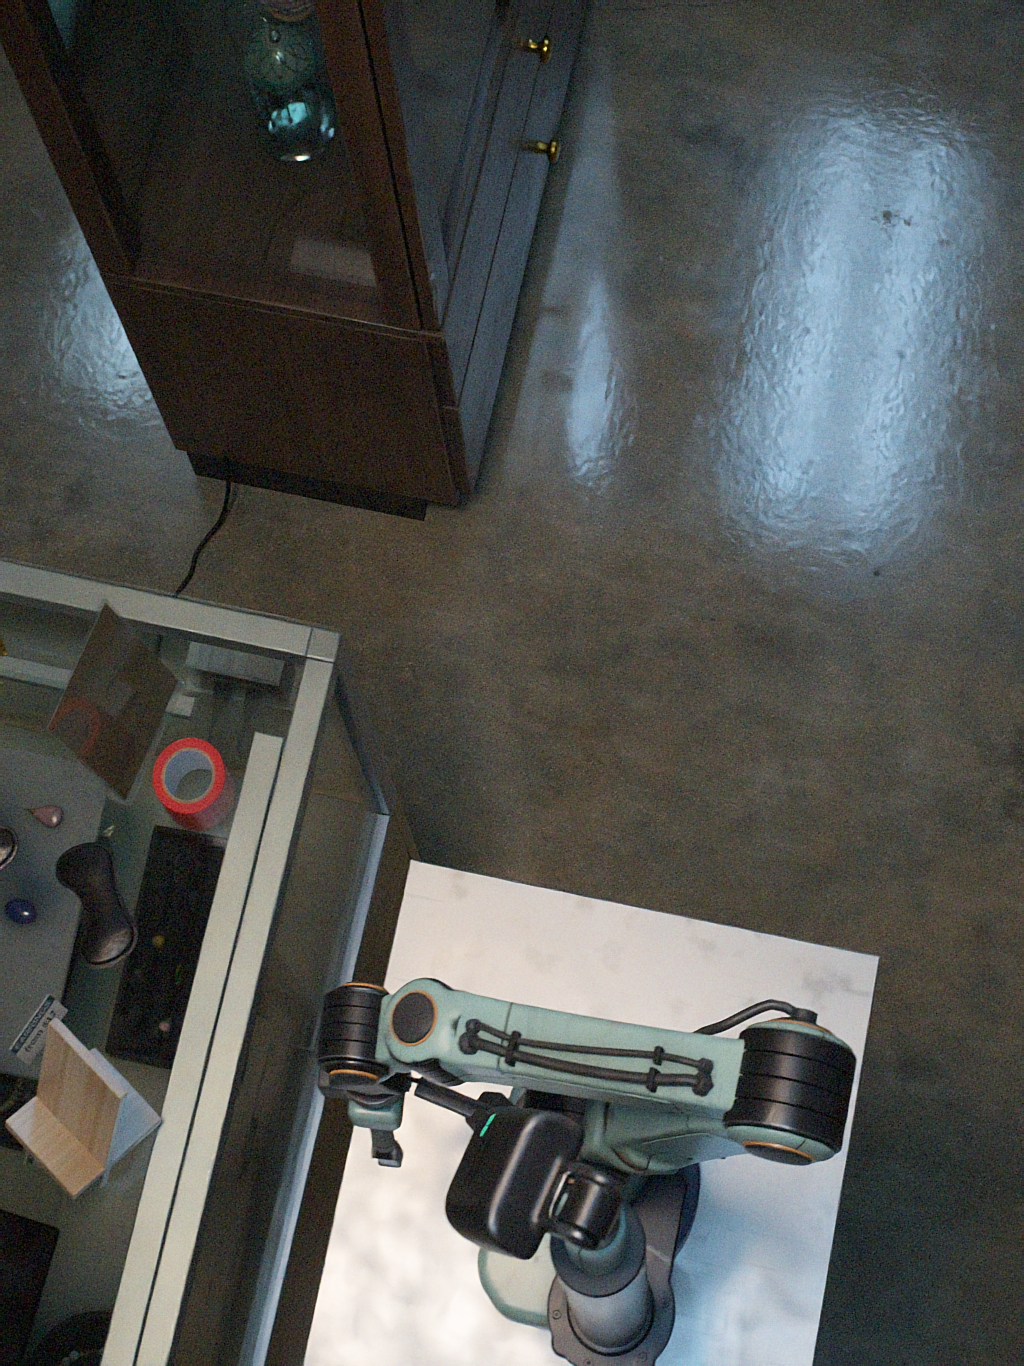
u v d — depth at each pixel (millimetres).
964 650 2924
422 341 2528
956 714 2901
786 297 3074
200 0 2645
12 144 3202
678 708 2922
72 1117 1801
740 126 3150
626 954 1930
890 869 2850
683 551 2981
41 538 3032
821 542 2975
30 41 2139
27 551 3028
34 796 2163
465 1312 1855
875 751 2893
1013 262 3072
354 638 2970
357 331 2541
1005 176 3109
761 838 2870
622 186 3133
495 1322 1851
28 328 3119
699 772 2897
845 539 2974
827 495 2992
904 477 2994
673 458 3018
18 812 2159
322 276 2536
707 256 3097
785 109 3154
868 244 3090
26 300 3132
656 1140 1453
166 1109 1864
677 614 2957
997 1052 2780
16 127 3209
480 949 1938
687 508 2997
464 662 2954
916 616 2940
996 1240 2718
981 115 3137
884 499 2987
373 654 2963
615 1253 1226
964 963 2813
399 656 2960
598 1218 1149
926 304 3061
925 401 3022
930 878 2845
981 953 2815
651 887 2860
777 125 3148
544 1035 1375
